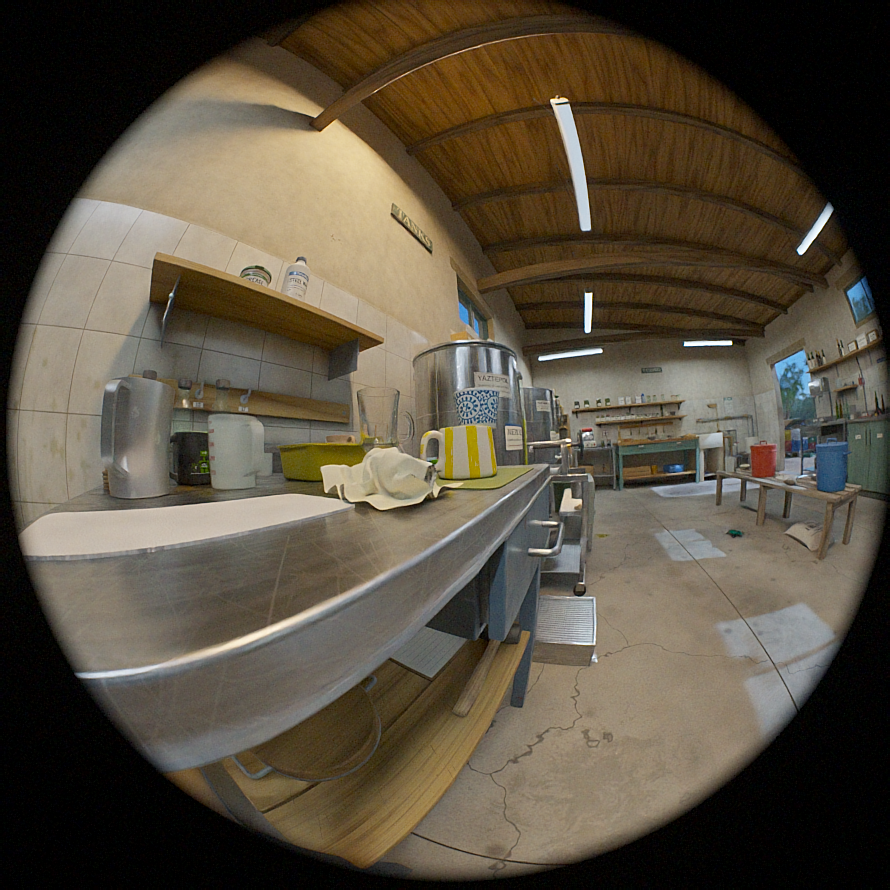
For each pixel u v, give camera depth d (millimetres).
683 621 640
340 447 458
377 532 141
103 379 180
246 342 570
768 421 2313
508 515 235
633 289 3097
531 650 528
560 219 2157
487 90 667
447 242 1933
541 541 429
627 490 3778
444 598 115
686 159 589
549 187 1617
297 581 73
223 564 72
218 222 382
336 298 886
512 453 956
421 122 1053
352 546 116
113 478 103
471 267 2446
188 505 145
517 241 2703
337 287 887
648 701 338
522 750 321
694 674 328
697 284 2180
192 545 79
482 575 244
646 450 3674
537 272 2207
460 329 1996
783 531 693
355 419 977
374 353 1092
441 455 399
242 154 321
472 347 928
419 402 1034
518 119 889
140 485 134
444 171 1690
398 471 245
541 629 845
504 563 218
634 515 2411
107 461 85
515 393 1017
